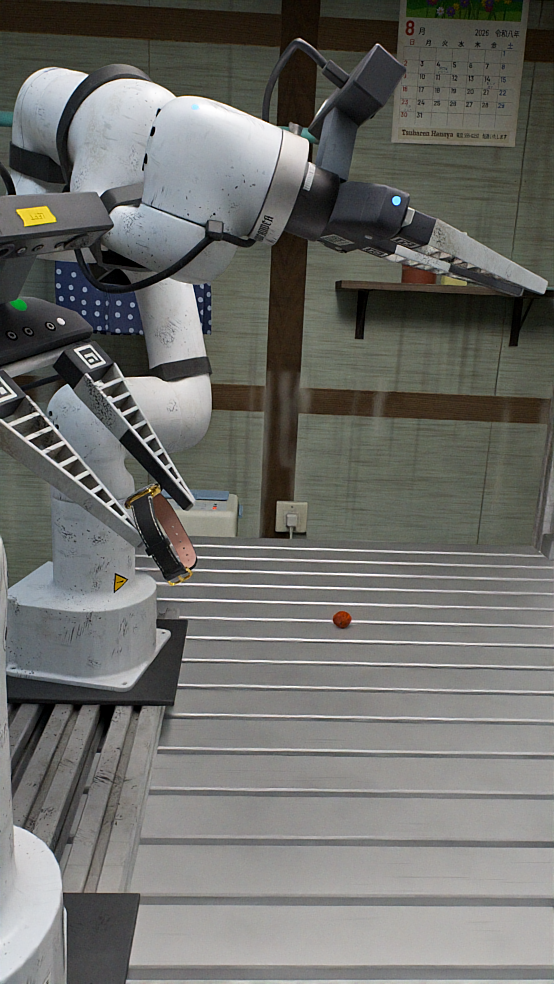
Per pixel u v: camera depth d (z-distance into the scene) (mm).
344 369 1911
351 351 1900
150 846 564
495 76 1740
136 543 463
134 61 1723
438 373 1918
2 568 315
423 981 462
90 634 691
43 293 1850
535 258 1850
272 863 553
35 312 501
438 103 1753
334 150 532
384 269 1850
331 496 1996
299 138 518
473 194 1809
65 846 560
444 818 611
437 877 547
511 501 2009
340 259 1842
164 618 868
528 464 1983
